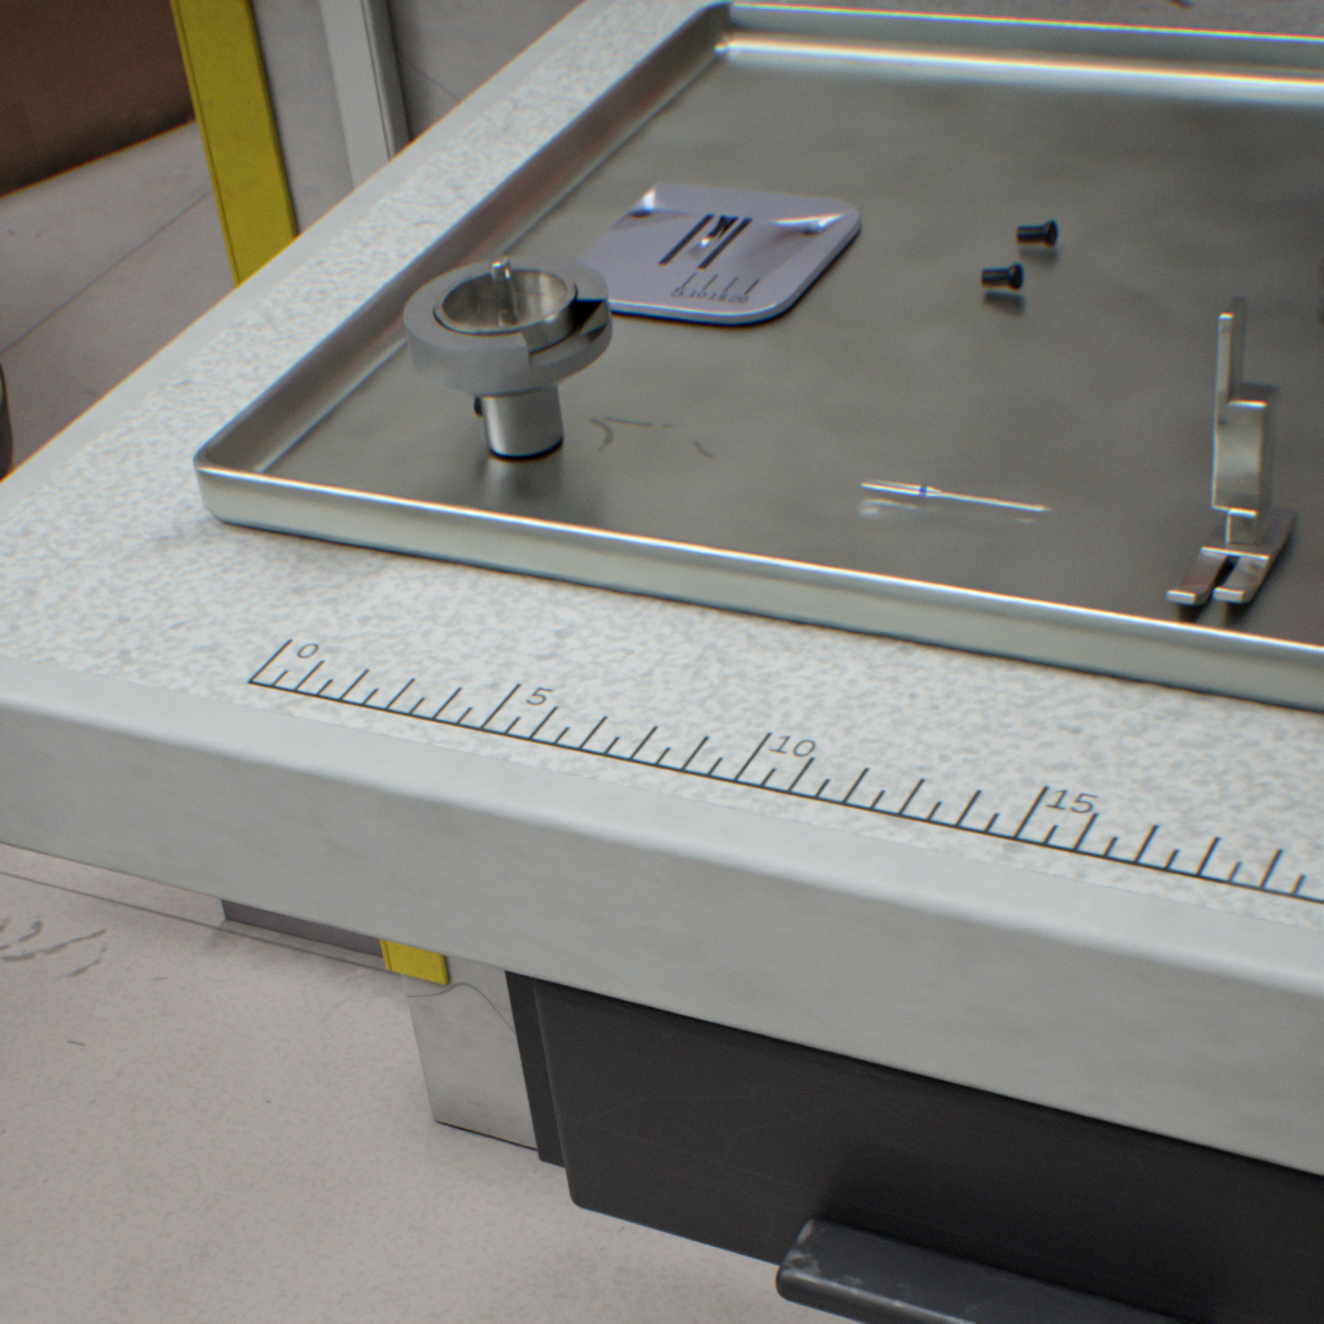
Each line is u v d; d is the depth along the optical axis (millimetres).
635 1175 498
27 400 2278
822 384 536
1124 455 498
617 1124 491
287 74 1075
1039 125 617
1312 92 611
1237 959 391
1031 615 446
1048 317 544
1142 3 672
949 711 448
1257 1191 421
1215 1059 403
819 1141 466
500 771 452
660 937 447
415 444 539
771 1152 474
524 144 657
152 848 500
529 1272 1405
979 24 644
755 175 617
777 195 599
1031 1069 424
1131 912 402
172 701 483
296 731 470
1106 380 521
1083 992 407
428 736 463
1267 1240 427
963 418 517
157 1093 1557
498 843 451
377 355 570
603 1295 1385
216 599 509
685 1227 501
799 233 583
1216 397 448
